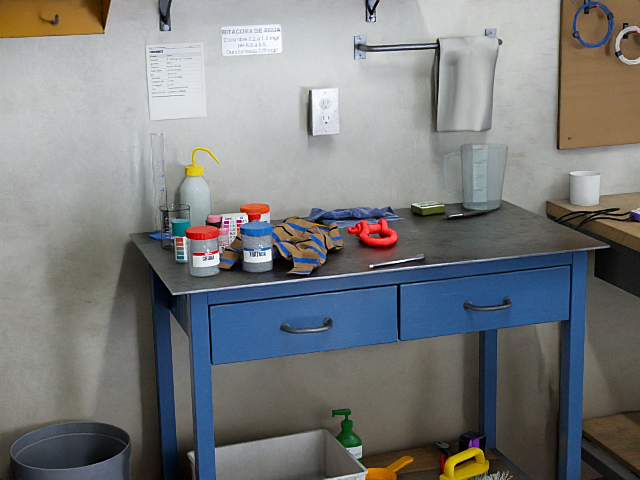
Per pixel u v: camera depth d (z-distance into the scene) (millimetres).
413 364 3280
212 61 2924
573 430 2837
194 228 2545
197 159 2966
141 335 3022
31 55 2790
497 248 2714
